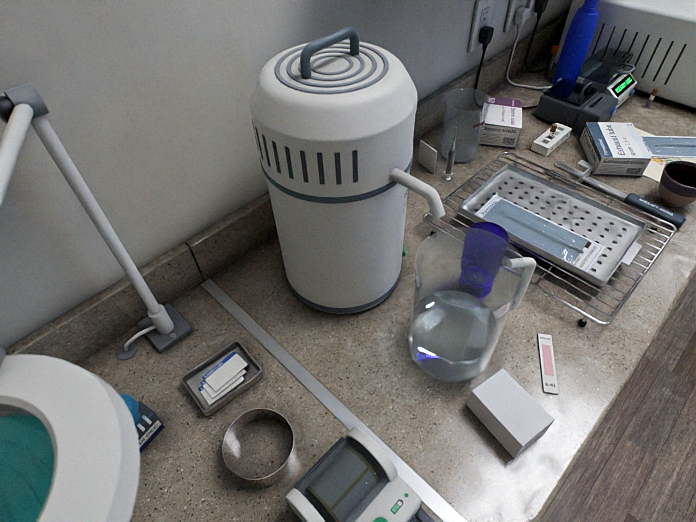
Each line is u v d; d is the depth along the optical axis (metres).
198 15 0.576
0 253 0.553
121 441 0.281
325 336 0.722
